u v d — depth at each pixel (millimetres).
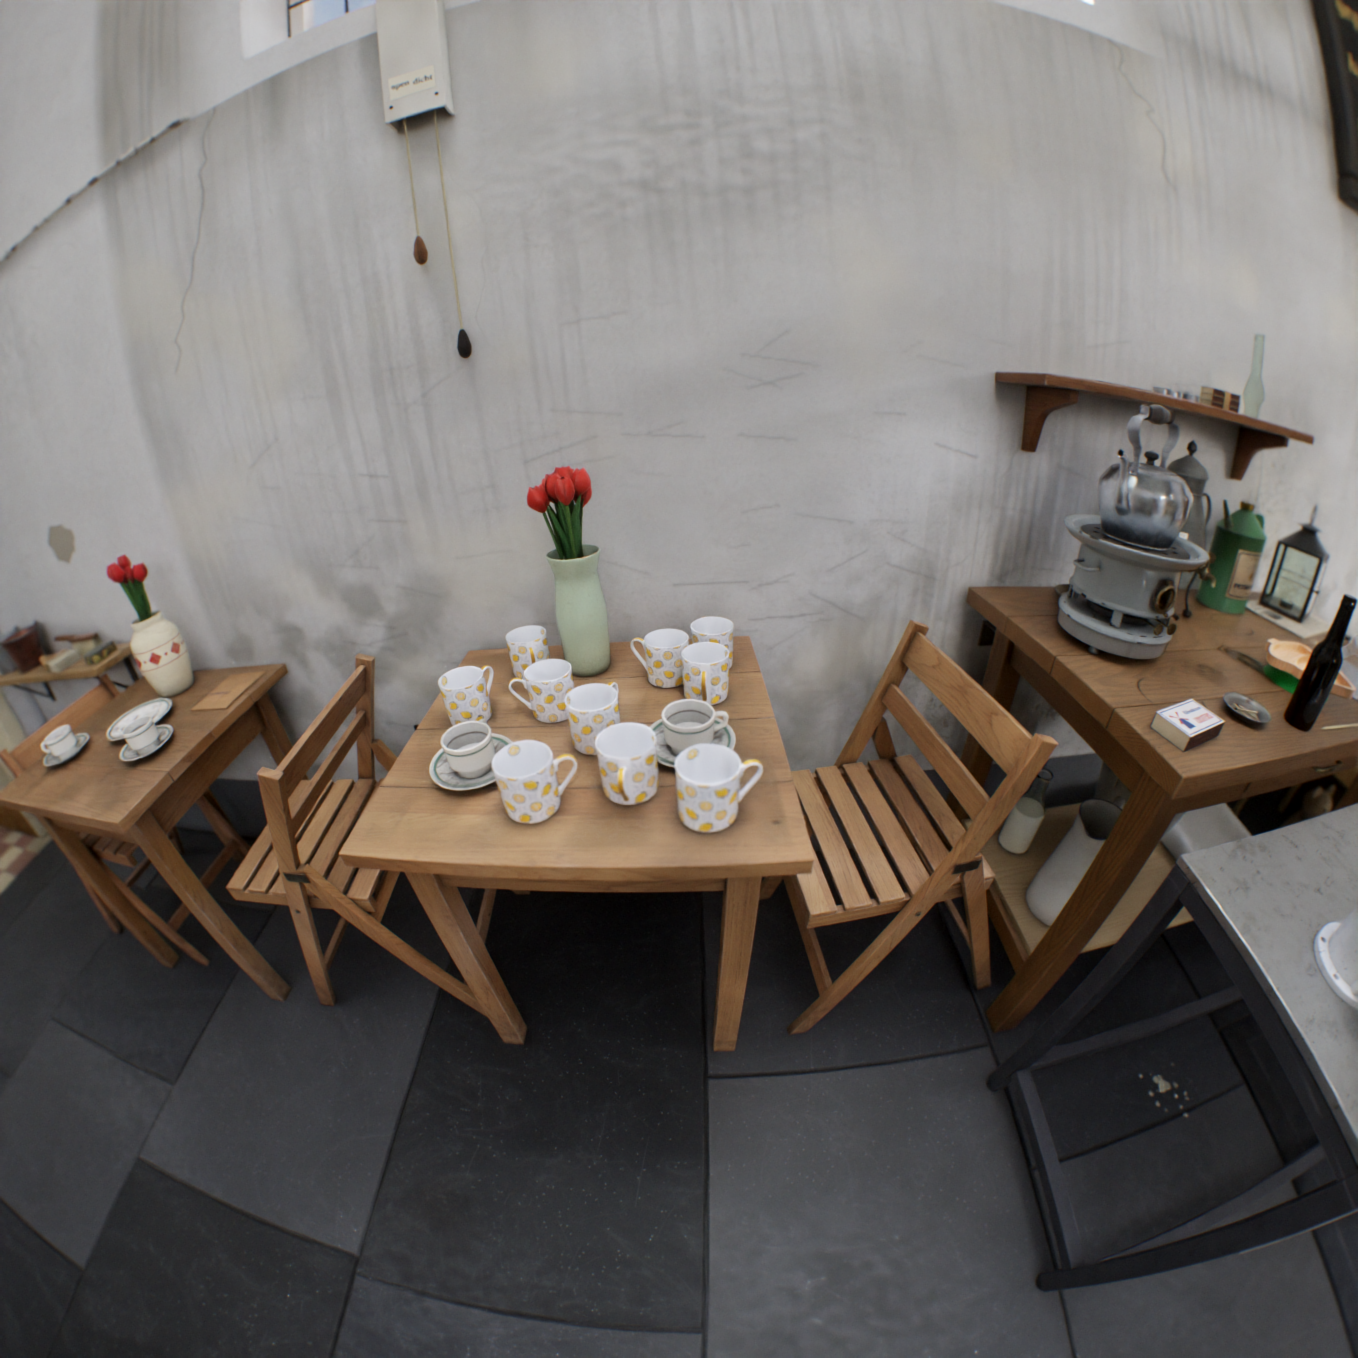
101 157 606
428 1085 976
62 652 1238
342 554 1129
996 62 480
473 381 927
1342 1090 149
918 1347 411
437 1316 543
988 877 803
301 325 869
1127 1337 269
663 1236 681
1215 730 489
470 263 810
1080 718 754
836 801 1034
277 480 1045
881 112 592
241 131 634
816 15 500
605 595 1137
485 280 827
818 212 715
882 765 1108
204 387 932
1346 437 629
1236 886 384
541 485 883
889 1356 412
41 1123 688
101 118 548
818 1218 668
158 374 911
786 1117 860
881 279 763
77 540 1144
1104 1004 868
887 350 829
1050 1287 400
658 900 1412
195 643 1292
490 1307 568
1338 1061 171
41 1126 681
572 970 1240
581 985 1200
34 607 1283
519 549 1099
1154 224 569
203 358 897
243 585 1187
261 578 1174
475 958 870
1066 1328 341
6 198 598
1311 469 711
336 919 1405
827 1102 871
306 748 860
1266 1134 428
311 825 1107
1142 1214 451
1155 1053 715
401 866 665
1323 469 698
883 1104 840
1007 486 924
